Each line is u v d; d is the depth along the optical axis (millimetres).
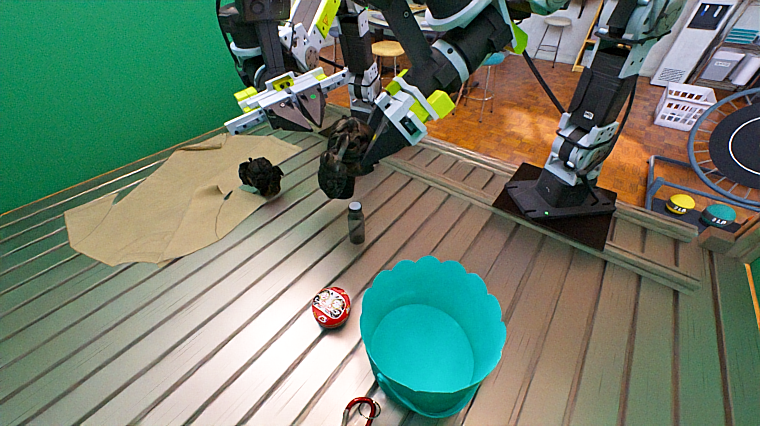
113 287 553
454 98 3308
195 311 517
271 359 457
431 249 624
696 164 1933
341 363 457
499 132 2829
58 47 666
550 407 410
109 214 699
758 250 573
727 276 574
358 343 484
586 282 563
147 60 800
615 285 558
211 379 436
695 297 540
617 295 542
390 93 353
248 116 424
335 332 489
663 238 649
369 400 403
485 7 315
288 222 683
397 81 342
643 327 497
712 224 1767
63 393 425
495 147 2618
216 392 426
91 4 679
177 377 438
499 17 313
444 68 323
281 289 550
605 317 510
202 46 891
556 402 415
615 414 404
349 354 470
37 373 442
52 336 486
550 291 548
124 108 803
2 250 619
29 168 706
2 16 591
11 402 413
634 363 454
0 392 423
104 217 691
